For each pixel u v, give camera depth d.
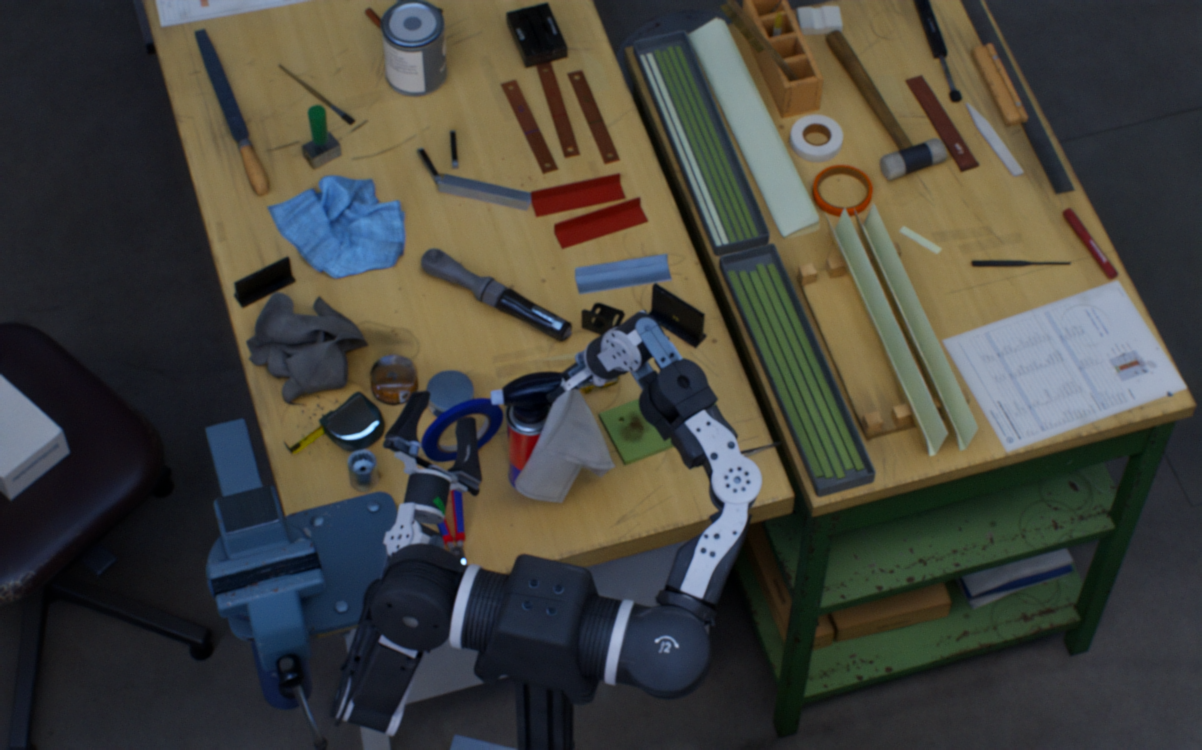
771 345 3.607
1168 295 4.660
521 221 3.674
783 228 3.723
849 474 3.491
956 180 3.790
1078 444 3.554
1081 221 3.749
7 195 4.759
